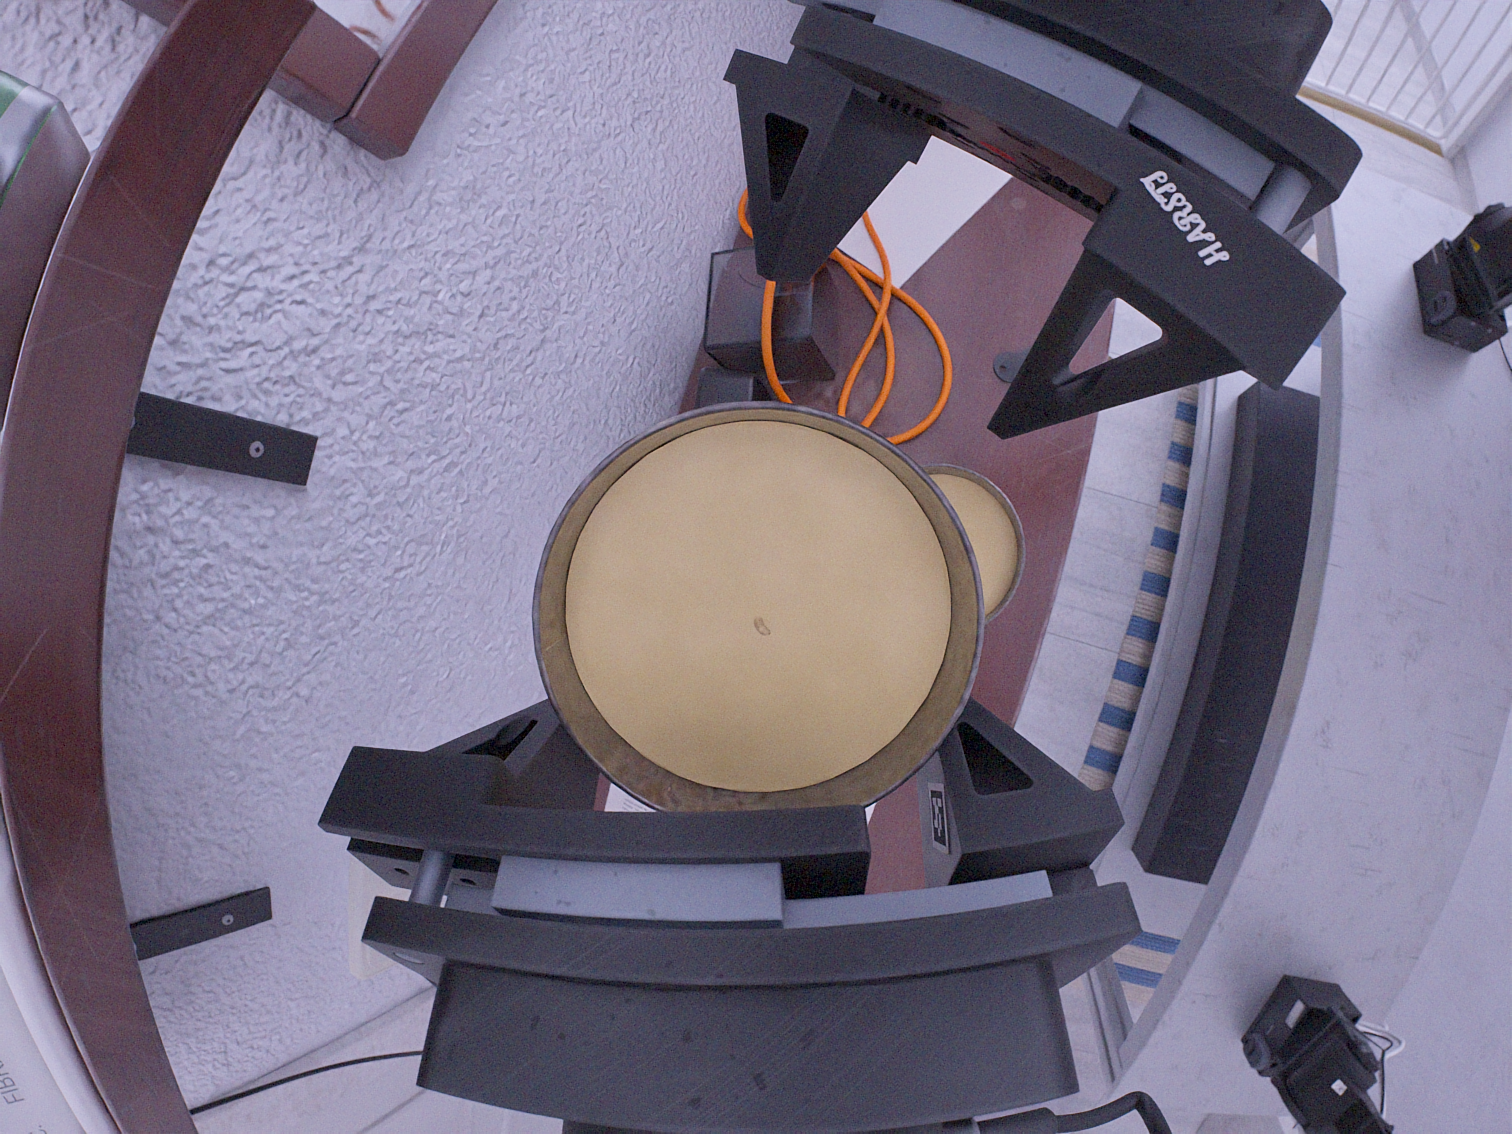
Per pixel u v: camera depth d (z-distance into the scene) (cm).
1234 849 44.6
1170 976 45.2
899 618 11.7
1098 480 107.0
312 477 22.8
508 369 32.5
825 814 7.5
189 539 17.7
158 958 15.7
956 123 8.4
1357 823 37.5
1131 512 104.2
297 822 24.6
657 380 47.1
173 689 17.6
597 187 33.8
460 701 35.6
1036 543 38.0
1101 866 85.7
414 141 21.5
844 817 7.4
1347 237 41.5
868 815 40.0
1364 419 41.0
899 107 10.6
